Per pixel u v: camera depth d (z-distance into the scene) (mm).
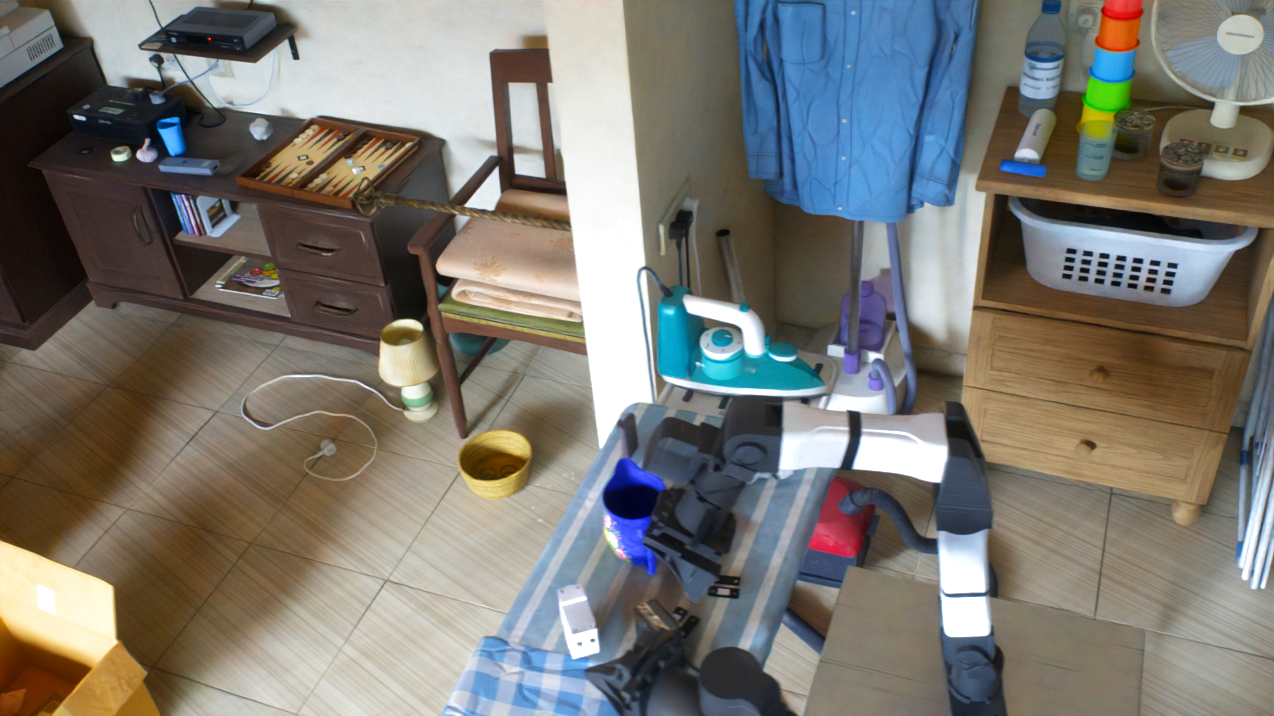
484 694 1686
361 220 3330
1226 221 2423
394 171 3490
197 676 2872
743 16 2590
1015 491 3101
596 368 2669
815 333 3543
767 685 1100
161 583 3104
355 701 2780
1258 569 2736
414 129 3650
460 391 3322
